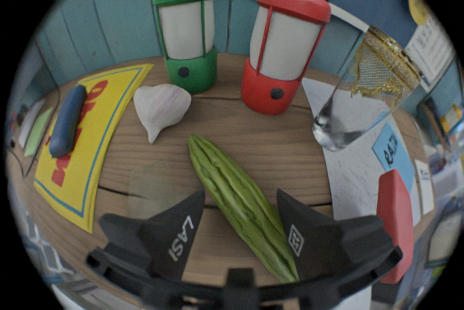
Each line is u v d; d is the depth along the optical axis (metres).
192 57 0.147
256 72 0.140
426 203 0.138
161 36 0.118
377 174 0.165
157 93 0.123
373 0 0.084
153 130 0.144
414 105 0.276
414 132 0.258
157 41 0.219
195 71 0.161
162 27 0.110
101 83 0.197
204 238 0.118
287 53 0.111
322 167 0.163
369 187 0.154
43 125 0.134
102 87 0.192
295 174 0.156
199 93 0.197
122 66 0.229
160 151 0.152
